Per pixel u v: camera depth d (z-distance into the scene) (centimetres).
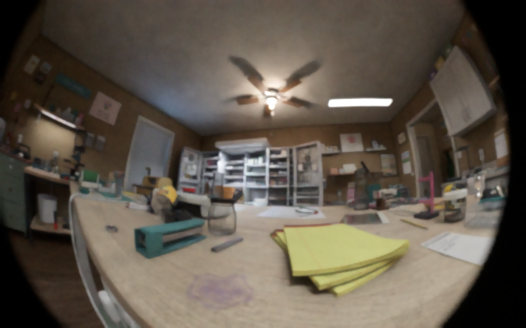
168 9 78.0
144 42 107.4
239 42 126.5
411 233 14.1
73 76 83.6
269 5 83.8
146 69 149.5
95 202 27.1
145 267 10.6
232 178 328.9
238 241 25.7
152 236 14.3
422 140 197.6
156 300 6.2
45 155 54.1
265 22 101.8
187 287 9.6
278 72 168.1
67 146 90.4
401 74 113.1
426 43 50.0
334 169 256.3
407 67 97.6
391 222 25.1
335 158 271.6
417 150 151.6
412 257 7.6
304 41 117.7
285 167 261.9
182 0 72.6
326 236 21.3
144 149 232.8
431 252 5.6
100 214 20.5
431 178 17.8
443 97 59.3
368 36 87.6
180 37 113.1
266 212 68.4
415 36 53.8
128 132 196.5
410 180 165.1
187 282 10.4
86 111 118.1
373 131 252.1
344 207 71.3
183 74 170.5
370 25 74.7
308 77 170.0
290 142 314.9
